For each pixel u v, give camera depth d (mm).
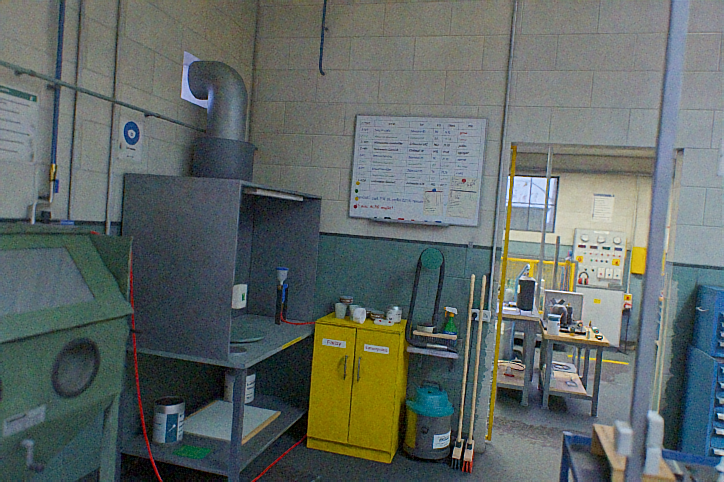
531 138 3680
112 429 2117
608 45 3546
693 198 3429
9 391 1640
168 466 3244
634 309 7868
